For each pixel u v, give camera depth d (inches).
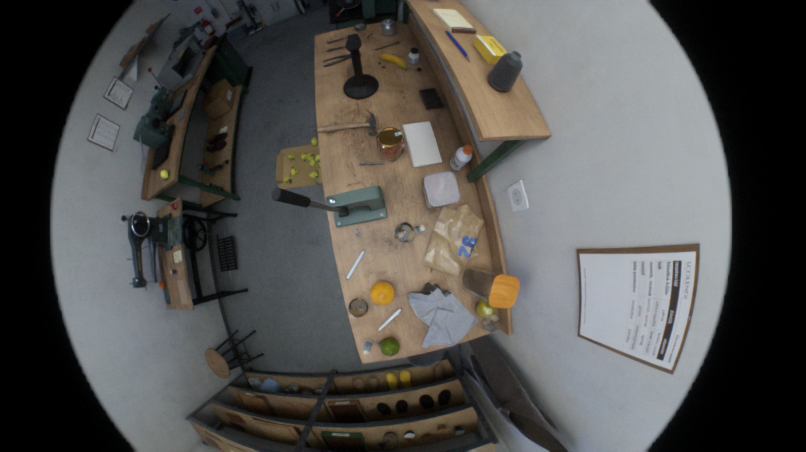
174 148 33.71
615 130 7.10
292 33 77.11
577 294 13.59
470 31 14.57
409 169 31.98
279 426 31.07
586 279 12.24
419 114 32.98
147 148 30.97
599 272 10.68
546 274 18.59
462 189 31.73
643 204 6.11
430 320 29.59
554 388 14.67
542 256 19.14
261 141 69.69
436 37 14.74
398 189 31.66
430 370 57.51
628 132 6.01
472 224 30.41
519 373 23.85
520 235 23.19
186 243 45.19
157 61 21.70
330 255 65.72
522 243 22.97
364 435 31.91
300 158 68.67
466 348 54.13
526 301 22.98
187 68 34.36
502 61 11.17
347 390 56.49
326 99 33.30
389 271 30.50
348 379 57.00
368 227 31.10
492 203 28.35
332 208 20.96
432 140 31.88
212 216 66.73
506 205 25.35
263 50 76.00
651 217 5.49
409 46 34.91
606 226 9.95
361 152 32.22
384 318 29.81
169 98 29.92
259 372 57.37
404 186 31.71
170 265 35.30
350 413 42.40
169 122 34.81
